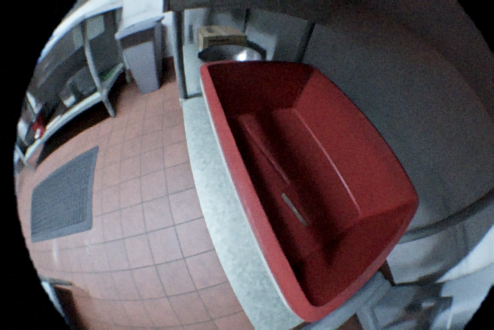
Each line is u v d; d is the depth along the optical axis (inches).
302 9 11.74
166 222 22.66
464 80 4.59
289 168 20.29
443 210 11.37
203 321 15.36
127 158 26.03
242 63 16.74
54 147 16.50
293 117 25.86
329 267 10.16
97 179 21.19
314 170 21.03
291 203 16.75
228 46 31.66
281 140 22.47
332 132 21.23
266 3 10.27
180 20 12.27
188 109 23.67
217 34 30.00
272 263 6.81
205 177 18.49
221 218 16.49
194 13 32.34
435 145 11.95
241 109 22.64
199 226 23.96
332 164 22.24
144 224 21.16
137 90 37.47
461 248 6.93
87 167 21.05
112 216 19.35
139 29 17.82
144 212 22.20
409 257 16.77
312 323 16.45
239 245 15.42
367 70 18.07
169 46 39.39
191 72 30.15
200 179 18.20
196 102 24.90
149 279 16.56
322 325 15.15
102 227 17.33
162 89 39.39
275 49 37.06
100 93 20.81
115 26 16.55
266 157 18.97
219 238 15.32
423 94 11.49
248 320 17.17
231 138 10.07
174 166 28.22
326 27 20.34
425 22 3.47
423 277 12.86
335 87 18.69
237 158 9.40
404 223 9.66
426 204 14.30
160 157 28.36
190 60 33.65
